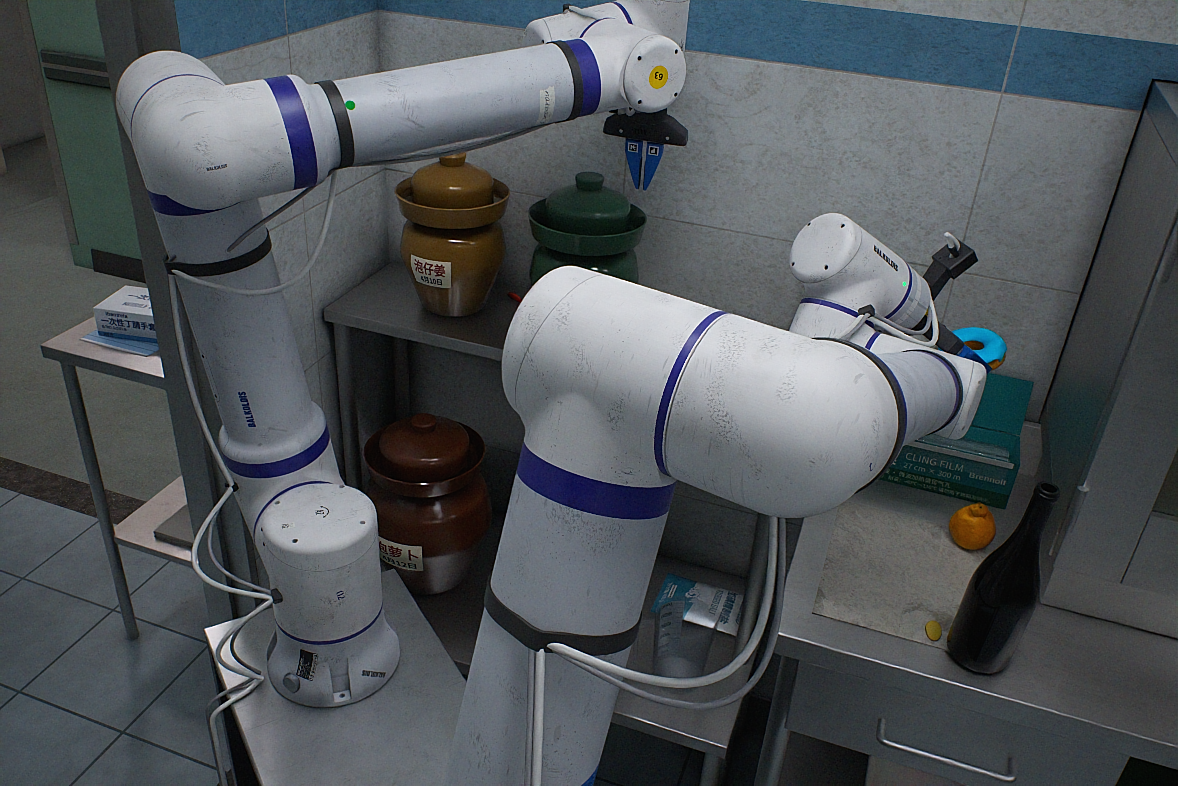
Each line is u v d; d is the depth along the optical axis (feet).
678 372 2.312
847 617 4.708
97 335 6.824
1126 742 4.221
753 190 5.704
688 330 2.362
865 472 2.284
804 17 5.179
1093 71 4.835
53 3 12.223
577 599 2.536
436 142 3.987
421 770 4.489
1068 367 5.263
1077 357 5.083
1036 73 4.926
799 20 5.194
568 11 4.651
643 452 2.421
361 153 3.834
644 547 2.575
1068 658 4.563
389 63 6.125
